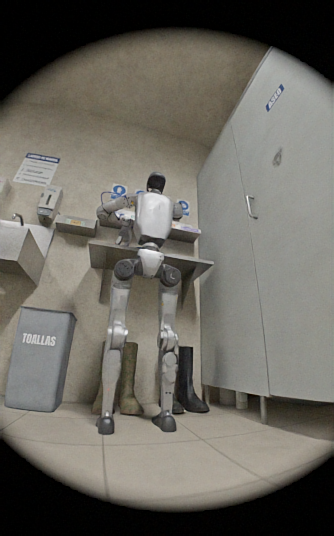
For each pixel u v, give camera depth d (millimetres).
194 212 2025
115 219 1239
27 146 1721
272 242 972
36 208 1537
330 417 815
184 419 933
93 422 804
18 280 1312
